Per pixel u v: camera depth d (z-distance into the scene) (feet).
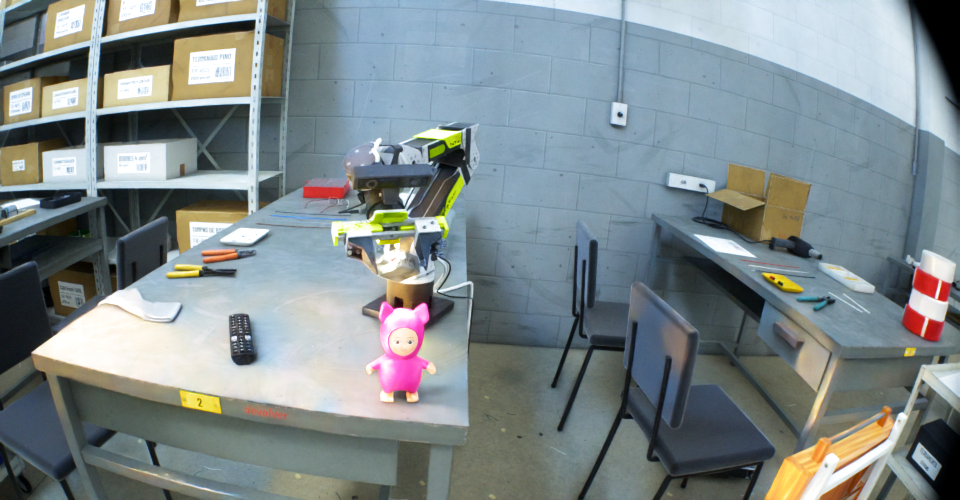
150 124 8.709
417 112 8.445
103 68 7.989
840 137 7.778
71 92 6.816
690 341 3.562
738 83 7.767
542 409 7.536
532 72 8.099
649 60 7.839
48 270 5.818
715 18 7.416
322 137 8.666
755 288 4.877
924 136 7.076
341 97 8.429
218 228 7.473
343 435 2.551
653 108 8.108
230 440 2.627
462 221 6.375
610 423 7.174
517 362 8.983
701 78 7.832
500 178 8.711
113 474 5.081
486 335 9.627
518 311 9.440
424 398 2.495
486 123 8.432
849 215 8.274
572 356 9.295
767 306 4.643
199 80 6.670
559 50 7.938
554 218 8.864
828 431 6.473
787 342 4.177
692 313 9.237
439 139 3.219
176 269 4.003
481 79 8.200
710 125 8.090
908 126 7.348
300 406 2.334
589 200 8.719
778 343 4.347
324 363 2.756
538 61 8.030
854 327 3.631
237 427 2.592
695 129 8.145
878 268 8.552
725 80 7.783
